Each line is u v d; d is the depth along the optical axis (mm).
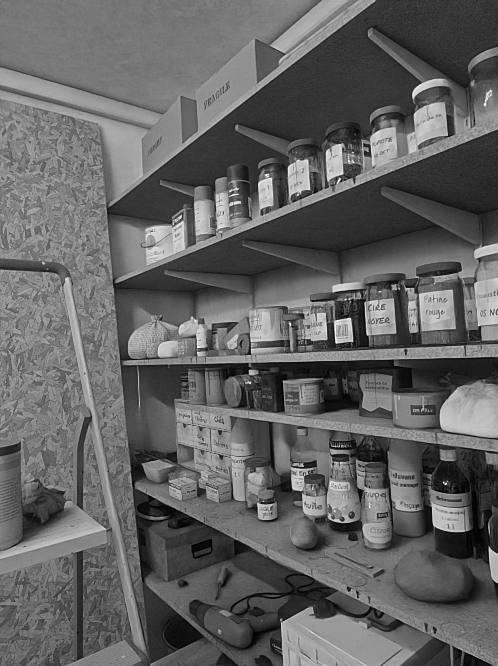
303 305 1612
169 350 1542
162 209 1948
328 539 1109
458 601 805
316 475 1251
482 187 903
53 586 1463
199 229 1387
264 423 1728
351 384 1207
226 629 1236
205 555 1716
